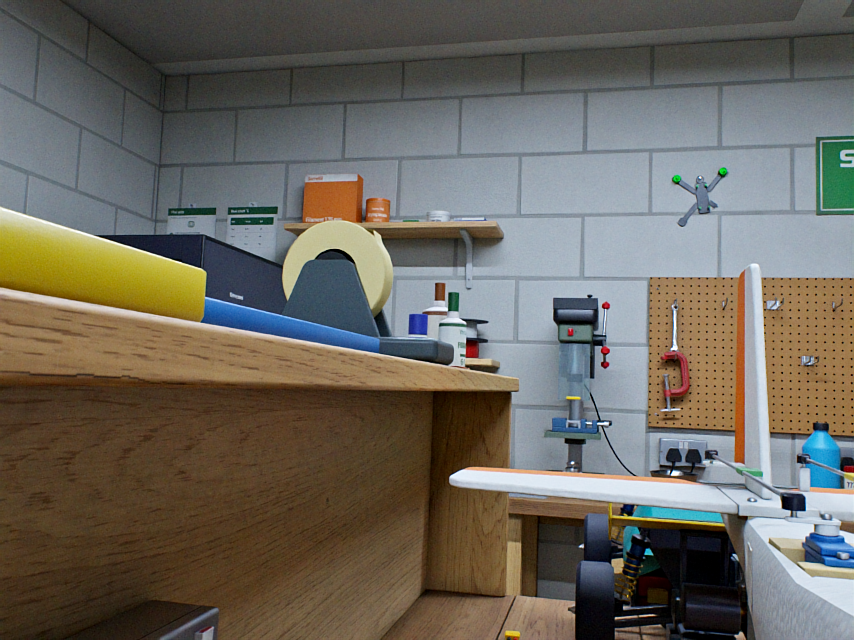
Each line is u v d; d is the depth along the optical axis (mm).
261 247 2960
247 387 265
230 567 508
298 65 2977
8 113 2319
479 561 1065
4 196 2309
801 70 2572
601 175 2692
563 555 2599
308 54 2874
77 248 199
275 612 579
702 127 2628
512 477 506
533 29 2607
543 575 2607
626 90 2701
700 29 2560
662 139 2654
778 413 2466
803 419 2447
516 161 2767
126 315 196
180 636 370
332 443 695
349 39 2736
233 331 252
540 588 2605
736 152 2595
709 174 2608
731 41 2634
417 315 973
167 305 240
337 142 2933
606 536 911
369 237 626
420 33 2669
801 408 2452
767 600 288
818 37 2570
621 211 2664
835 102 2537
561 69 2760
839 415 2425
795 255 2521
